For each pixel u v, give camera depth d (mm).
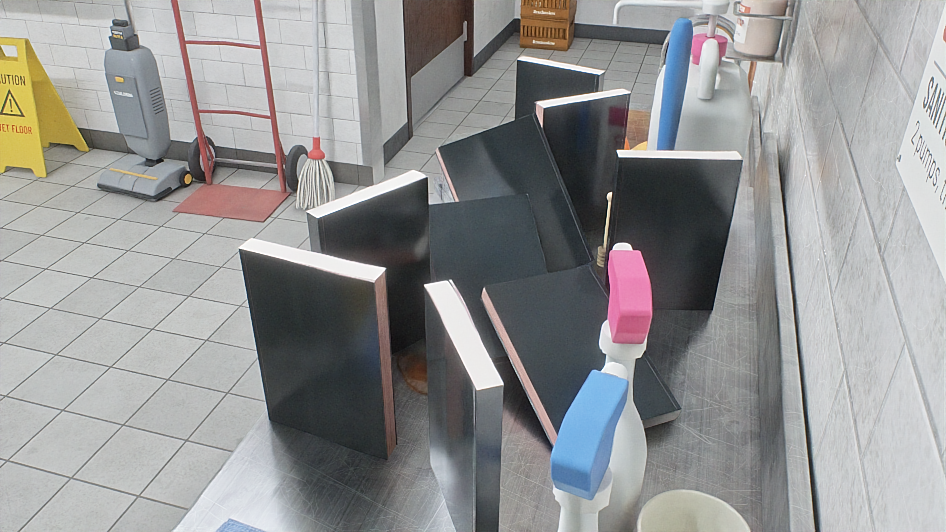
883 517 443
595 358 828
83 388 2221
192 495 1885
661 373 879
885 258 525
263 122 3368
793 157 1047
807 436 680
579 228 1011
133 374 2276
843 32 818
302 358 739
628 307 544
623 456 610
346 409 746
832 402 609
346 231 782
